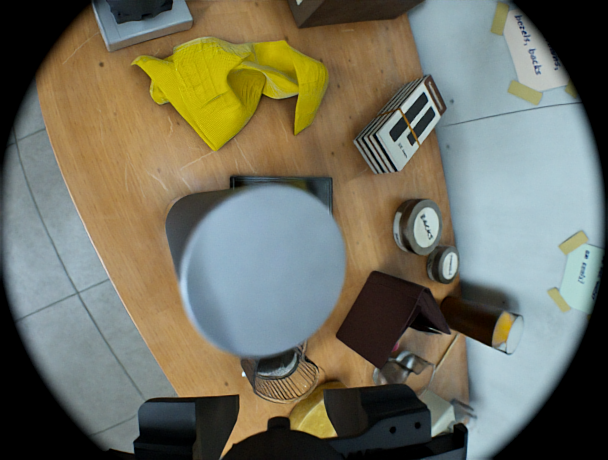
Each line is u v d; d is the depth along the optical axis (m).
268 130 0.297
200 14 0.250
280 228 0.073
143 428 0.110
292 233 0.075
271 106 0.296
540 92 0.296
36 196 0.807
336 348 0.370
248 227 0.069
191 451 0.103
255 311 0.071
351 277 0.373
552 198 0.334
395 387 0.124
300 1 0.278
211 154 0.269
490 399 0.557
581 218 0.305
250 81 0.265
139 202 0.240
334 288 0.084
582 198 0.297
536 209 0.359
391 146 0.328
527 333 0.432
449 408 0.416
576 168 0.292
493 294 0.472
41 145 0.800
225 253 0.066
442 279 0.440
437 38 0.382
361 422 0.119
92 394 0.922
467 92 0.381
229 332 0.068
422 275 0.452
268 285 0.073
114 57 0.217
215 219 0.064
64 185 0.852
